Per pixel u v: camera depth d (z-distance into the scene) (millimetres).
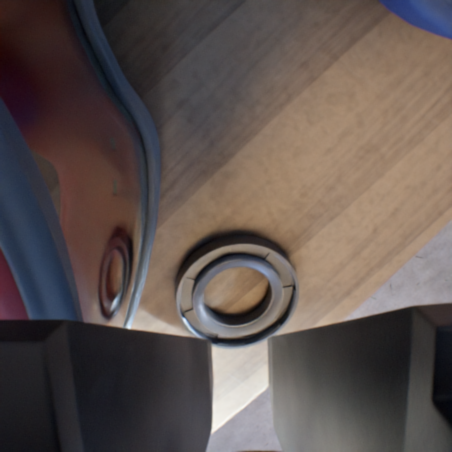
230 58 149
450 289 1037
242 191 167
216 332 178
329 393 70
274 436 1135
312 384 78
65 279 91
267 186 167
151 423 68
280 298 176
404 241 183
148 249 154
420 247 185
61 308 92
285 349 93
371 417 56
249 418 1101
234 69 151
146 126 139
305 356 81
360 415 59
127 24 141
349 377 62
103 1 138
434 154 171
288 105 157
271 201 169
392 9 131
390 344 51
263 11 145
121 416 58
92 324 52
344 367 64
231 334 180
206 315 176
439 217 181
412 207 178
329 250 180
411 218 179
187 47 146
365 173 170
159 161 148
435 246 989
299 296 186
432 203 178
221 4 143
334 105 159
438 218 181
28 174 83
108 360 55
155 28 143
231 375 196
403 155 169
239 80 152
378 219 178
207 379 102
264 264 170
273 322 184
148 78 148
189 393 88
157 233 168
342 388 65
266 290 183
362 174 170
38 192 85
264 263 171
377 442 54
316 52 152
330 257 181
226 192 166
